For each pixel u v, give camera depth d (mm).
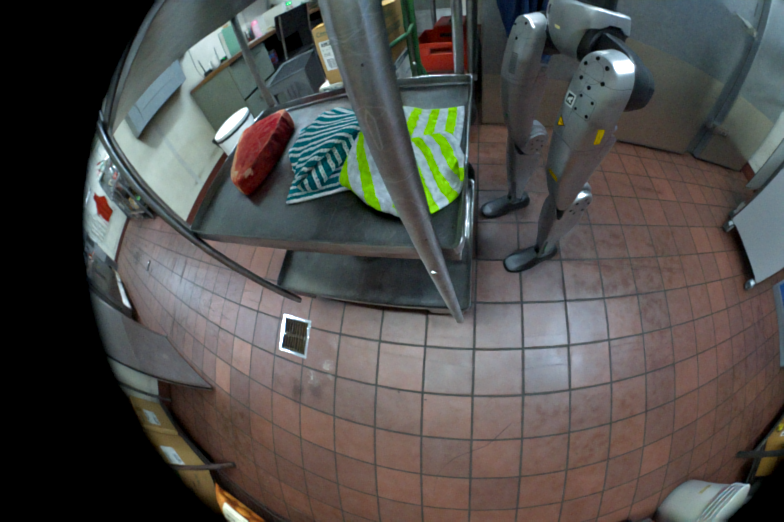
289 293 581
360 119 88
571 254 853
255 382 547
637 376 602
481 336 713
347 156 295
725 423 363
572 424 544
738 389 436
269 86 696
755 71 456
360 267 622
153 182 477
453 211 294
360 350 676
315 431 497
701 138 1086
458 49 397
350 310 746
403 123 101
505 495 413
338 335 697
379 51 66
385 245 246
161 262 748
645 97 265
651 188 1026
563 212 540
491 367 661
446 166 326
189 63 495
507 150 709
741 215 756
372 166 279
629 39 669
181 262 778
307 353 651
